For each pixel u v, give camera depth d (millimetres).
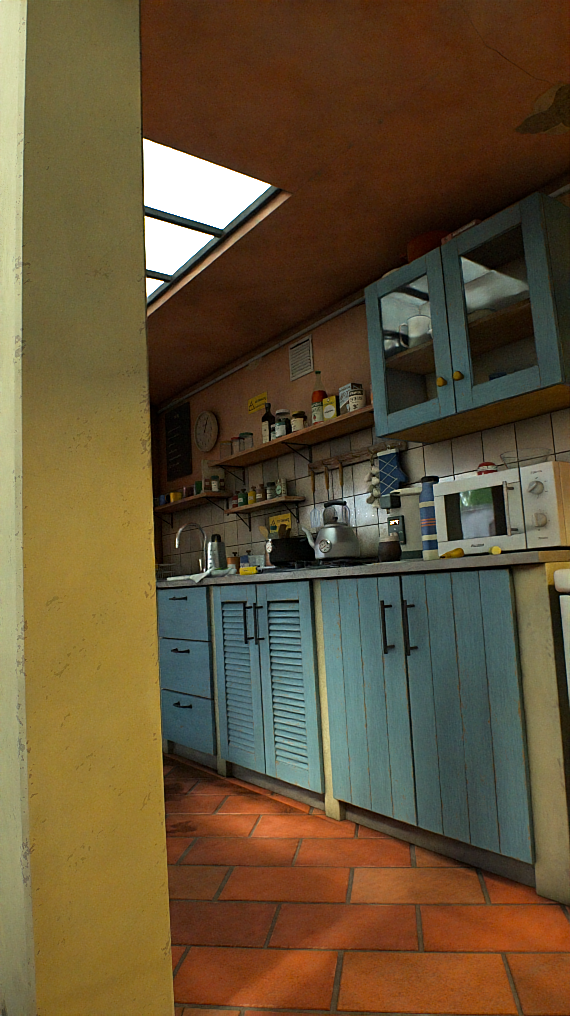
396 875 1857
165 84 1765
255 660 2734
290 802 2553
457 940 1492
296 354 3523
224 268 2851
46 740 803
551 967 1355
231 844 2159
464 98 1878
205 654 3073
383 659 2132
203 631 3093
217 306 3238
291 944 1521
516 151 2134
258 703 2709
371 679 2175
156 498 4593
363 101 1874
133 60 1001
